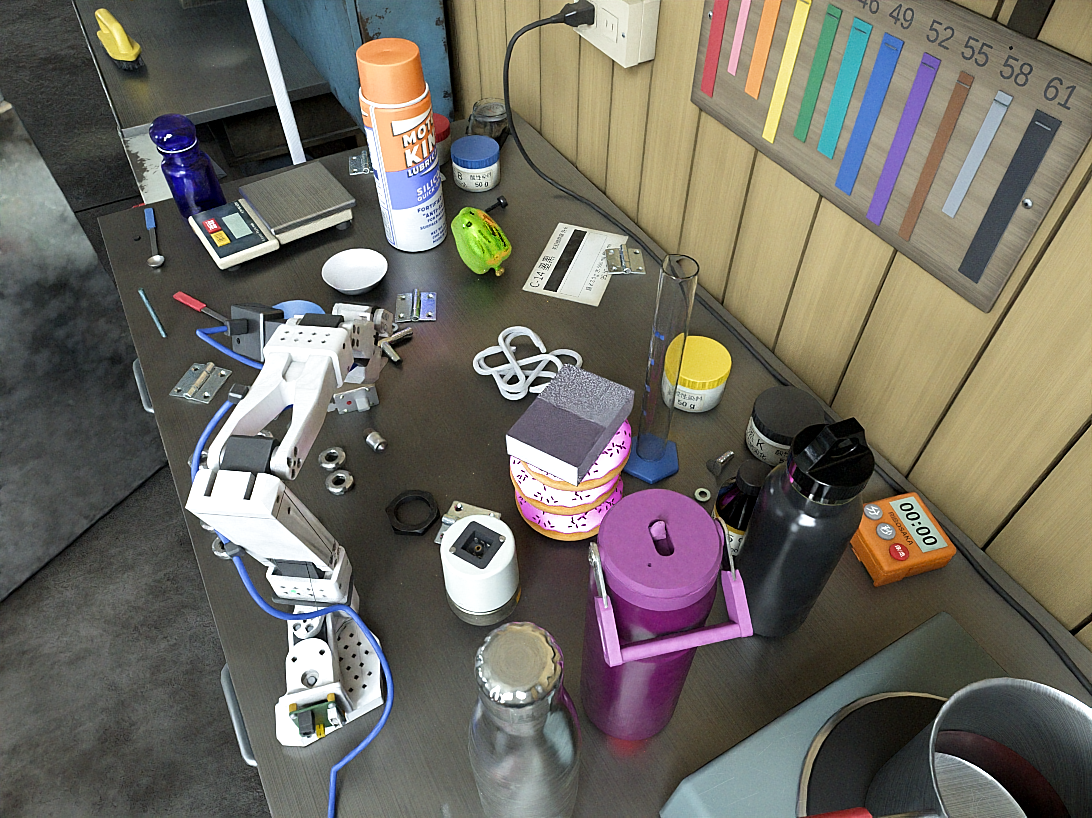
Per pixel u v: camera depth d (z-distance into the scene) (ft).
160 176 4.362
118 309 4.968
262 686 2.058
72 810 4.379
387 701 1.832
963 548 2.329
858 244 2.415
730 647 2.138
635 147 3.339
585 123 3.643
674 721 2.004
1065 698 1.376
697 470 2.543
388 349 2.859
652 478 2.493
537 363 2.867
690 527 1.447
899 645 1.889
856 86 2.173
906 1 1.942
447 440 2.621
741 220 2.905
